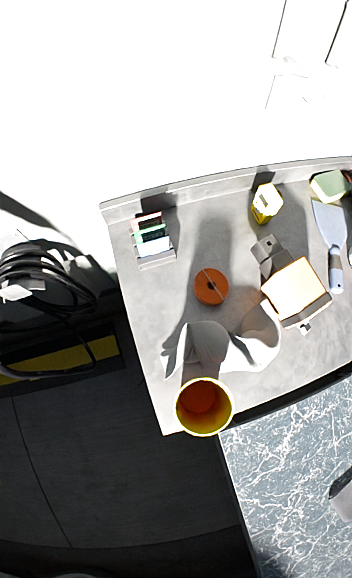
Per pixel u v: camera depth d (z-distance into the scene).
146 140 0.382
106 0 0.151
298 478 0.536
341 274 0.498
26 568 0.843
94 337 1.309
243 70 0.286
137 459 1.171
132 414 1.240
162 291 0.507
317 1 0.162
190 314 0.495
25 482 1.093
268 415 0.591
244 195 0.567
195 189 0.518
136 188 0.493
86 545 0.980
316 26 0.205
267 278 0.464
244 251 0.530
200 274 0.489
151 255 0.495
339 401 0.593
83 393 1.266
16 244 0.515
